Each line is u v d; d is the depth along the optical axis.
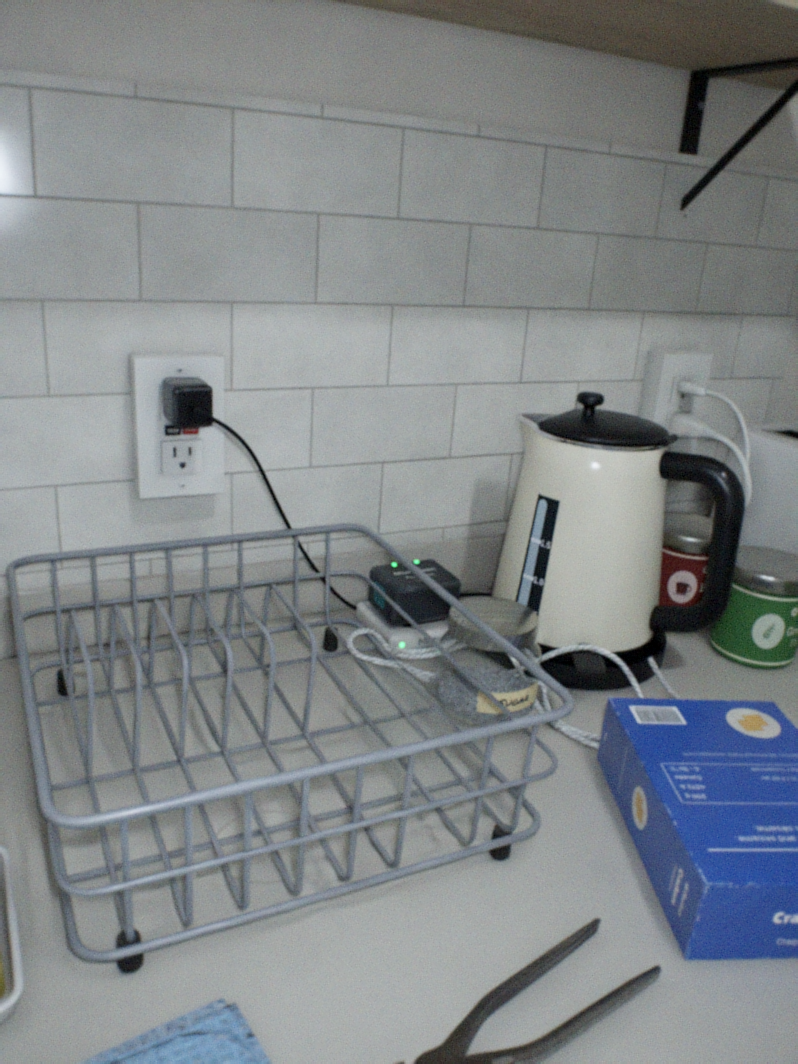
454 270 0.789
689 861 0.468
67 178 0.622
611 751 0.609
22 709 0.653
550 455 0.717
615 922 0.491
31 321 0.646
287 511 0.800
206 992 0.427
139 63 0.622
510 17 0.676
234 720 0.661
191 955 0.449
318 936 0.467
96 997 0.419
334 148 0.701
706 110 0.857
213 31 0.636
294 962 0.449
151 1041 0.391
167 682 0.668
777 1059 0.410
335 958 0.454
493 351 0.838
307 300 0.737
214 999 0.424
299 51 0.668
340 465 0.808
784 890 0.451
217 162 0.665
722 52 0.735
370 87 0.702
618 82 0.802
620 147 0.821
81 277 0.651
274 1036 0.407
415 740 0.652
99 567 0.738
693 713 0.609
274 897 0.492
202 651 0.759
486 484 0.891
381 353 0.786
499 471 0.893
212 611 0.794
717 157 0.884
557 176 0.802
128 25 0.609
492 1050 0.407
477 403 0.851
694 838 0.481
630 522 0.711
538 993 0.441
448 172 0.753
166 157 0.647
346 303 0.754
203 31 0.633
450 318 0.805
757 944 0.465
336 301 0.749
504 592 0.774
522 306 0.835
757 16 0.605
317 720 0.669
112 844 0.523
